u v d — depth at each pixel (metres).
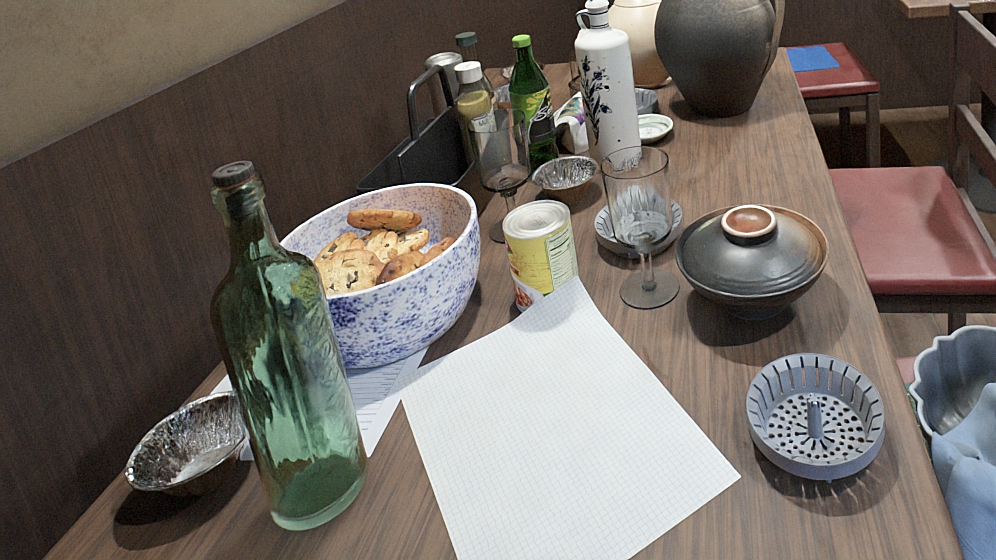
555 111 1.332
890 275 1.182
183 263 0.747
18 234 0.578
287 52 0.953
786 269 0.688
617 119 1.040
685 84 1.199
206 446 0.626
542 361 0.694
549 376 0.673
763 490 0.538
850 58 2.234
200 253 0.771
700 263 0.713
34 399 0.581
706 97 1.196
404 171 0.910
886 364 0.648
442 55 1.245
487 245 0.906
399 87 1.270
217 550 0.534
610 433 0.602
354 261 0.723
